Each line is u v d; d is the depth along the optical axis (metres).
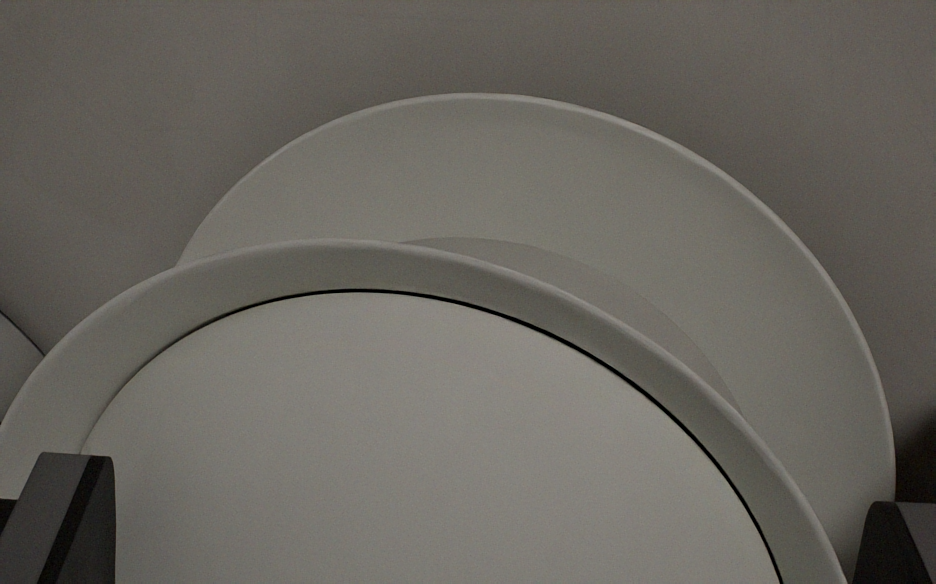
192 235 0.234
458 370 0.156
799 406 0.206
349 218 0.213
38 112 0.233
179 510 0.163
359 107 0.220
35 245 0.242
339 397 0.157
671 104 0.209
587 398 0.156
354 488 0.156
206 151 0.229
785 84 0.204
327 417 0.157
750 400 0.209
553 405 0.155
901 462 0.219
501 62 0.213
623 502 0.154
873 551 0.164
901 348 0.213
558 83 0.212
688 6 0.204
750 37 0.203
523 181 0.205
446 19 0.212
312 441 0.157
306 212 0.213
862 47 0.200
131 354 0.171
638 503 0.155
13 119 0.235
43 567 0.142
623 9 0.206
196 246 0.216
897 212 0.207
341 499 0.156
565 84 0.212
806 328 0.201
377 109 0.202
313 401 0.158
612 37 0.208
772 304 0.201
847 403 0.202
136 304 0.164
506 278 0.152
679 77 0.207
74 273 0.242
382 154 0.207
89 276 0.241
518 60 0.212
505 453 0.154
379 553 0.155
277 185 0.211
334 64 0.219
